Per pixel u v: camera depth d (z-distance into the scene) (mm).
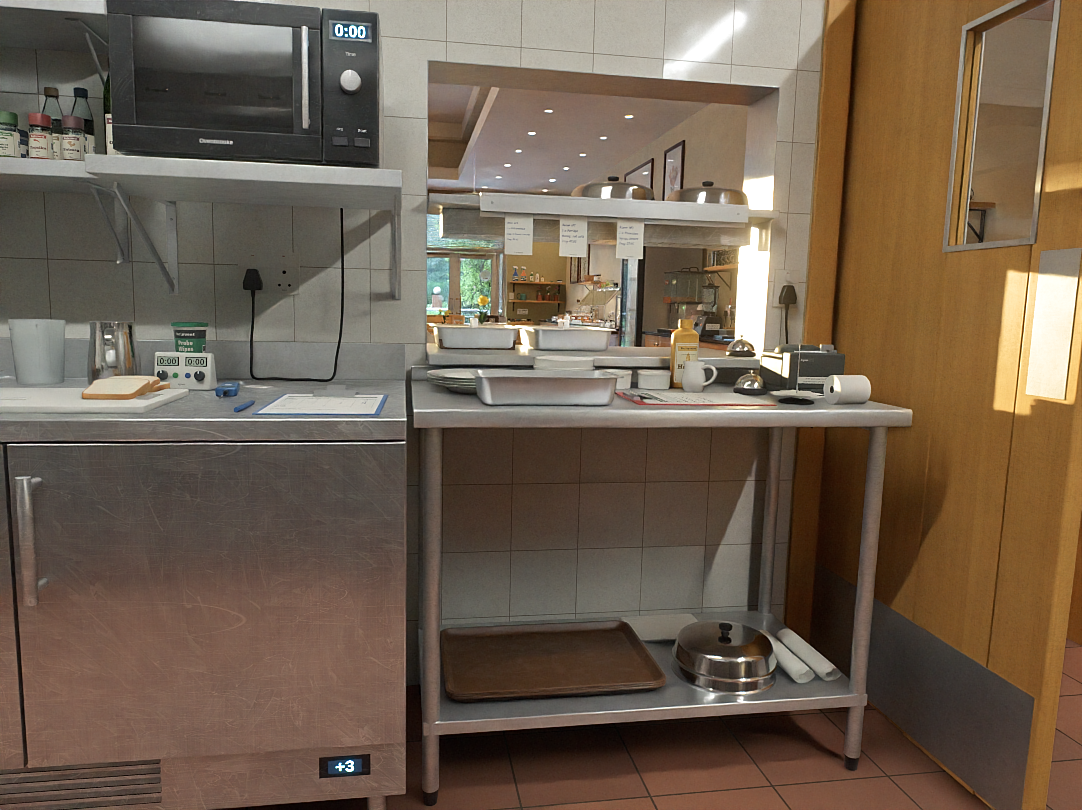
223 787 1519
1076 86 1538
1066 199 1561
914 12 2027
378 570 1462
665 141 8936
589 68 2135
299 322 2097
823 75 2235
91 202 1974
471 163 11147
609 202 2112
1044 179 1615
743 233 2304
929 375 1968
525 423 1611
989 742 1762
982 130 4043
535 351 2282
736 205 2172
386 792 1577
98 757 1422
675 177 8576
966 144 1875
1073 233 1545
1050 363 1598
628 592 2362
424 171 2099
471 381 1794
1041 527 1622
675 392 2004
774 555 2357
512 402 1643
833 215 2294
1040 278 1623
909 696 2041
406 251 2119
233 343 2062
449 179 12644
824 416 1722
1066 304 1559
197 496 1389
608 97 7488
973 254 1816
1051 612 1597
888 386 2134
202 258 2035
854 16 2240
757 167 2365
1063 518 1570
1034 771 1641
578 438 2271
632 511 2329
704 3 2164
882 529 2160
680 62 2175
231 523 1406
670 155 8739
